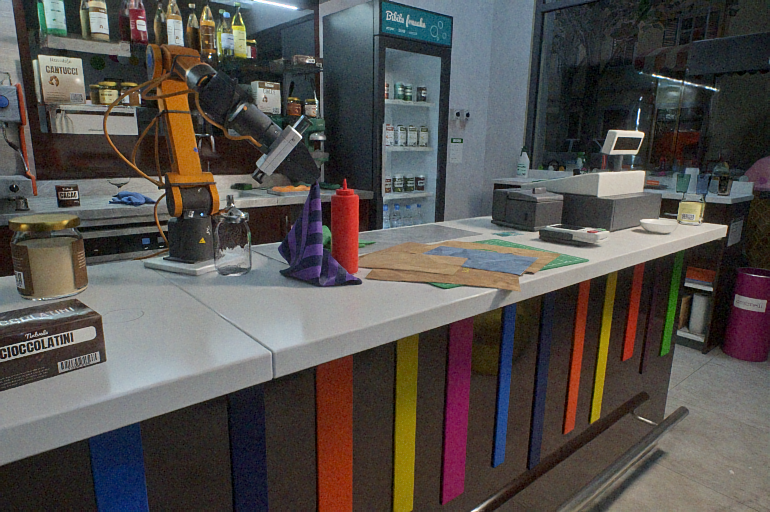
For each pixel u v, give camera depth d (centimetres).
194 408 68.8
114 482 63.0
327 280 93.3
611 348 154.2
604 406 158.8
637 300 159.0
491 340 111.8
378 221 299.8
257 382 62.4
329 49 312.6
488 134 434.5
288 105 296.2
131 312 76.4
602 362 150.4
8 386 52.4
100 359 58.8
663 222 158.8
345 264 99.5
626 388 167.8
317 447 84.0
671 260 173.1
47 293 80.9
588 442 155.8
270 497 80.0
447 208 422.1
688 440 204.9
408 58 337.7
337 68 308.7
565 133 2139.0
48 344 54.5
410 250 121.9
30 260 79.3
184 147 102.9
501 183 380.2
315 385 81.8
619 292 150.6
